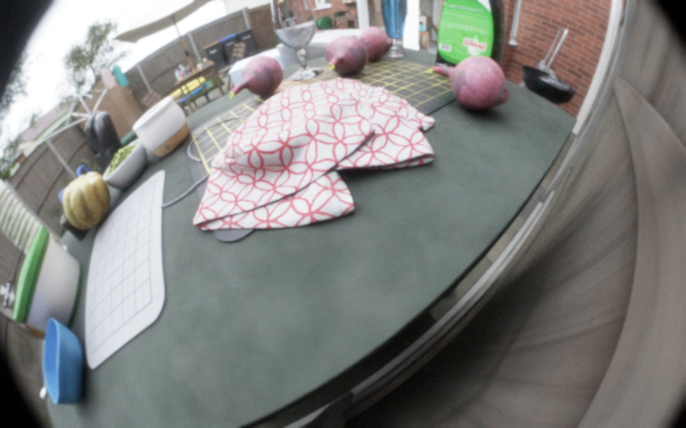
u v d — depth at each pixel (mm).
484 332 348
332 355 105
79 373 63
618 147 211
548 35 1235
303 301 124
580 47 994
